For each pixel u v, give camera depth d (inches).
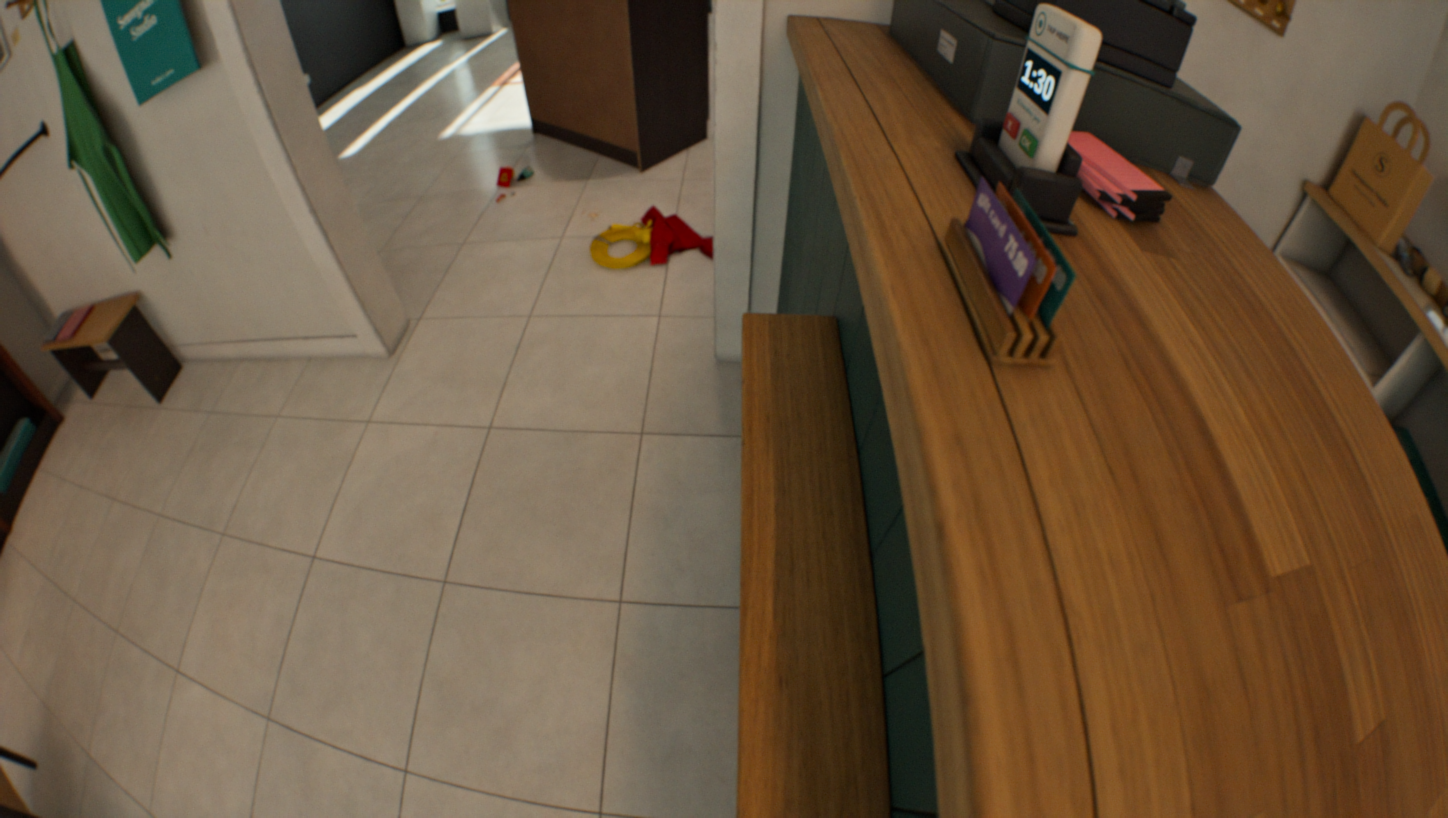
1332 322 31.50
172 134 31.84
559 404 55.60
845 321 21.09
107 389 56.72
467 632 40.08
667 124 85.67
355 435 52.48
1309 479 8.31
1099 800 5.20
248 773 28.38
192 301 50.86
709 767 34.40
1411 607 5.34
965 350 10.70
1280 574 6.95
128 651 31.60
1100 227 14.61
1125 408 9.76
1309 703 5.10
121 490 44.48
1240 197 36.15
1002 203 10.88
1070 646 6.83
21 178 25.74
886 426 15.18
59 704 23.24
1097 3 14.07
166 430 51.64
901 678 12.21
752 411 19.45
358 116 124.16
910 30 25.06
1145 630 6.76
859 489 17.44
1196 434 9.30
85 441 49.03
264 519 44.90
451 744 34.00
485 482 49.41
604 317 64.05
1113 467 8.82
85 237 38.09
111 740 24.36
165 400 55.24
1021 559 7.76
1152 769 5.30
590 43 73.76
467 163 93.65
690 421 54.39
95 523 40.41
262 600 39.23
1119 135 18.19
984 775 5.73
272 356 59.68
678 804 32.57
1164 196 14.48
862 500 17.19
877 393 16.25
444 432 53.05
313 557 42.97
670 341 61.49
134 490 44.83
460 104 118.28
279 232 44.22
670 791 33.18
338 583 41.56
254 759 29.39
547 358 59.78
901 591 12.96
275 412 54.27
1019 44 16.09
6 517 33.86
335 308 53.65
